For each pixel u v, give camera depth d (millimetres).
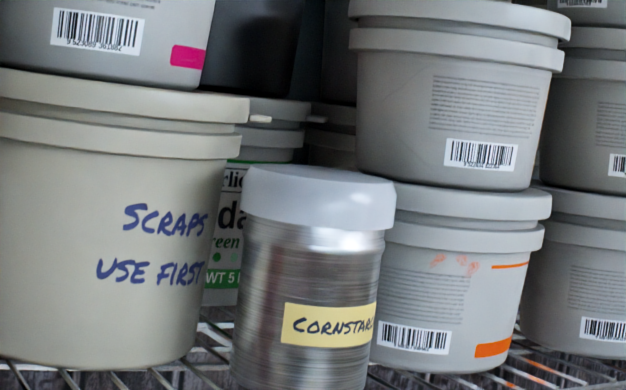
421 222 523
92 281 449
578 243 589
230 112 492
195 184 484
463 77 533
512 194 539
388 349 527
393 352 525
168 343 478
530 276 627
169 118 466
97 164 450
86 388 750
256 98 633
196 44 512
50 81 442
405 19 547
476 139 534
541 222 612
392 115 549
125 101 448
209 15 525
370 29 560
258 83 655
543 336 608
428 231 517
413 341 522
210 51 637
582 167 610
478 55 528
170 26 491
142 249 461
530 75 546
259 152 646
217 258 629
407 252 525
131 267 458
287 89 692
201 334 801
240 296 474
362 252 460
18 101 450
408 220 526
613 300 583
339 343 453
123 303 456
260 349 454
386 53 555
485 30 533
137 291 460
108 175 452
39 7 474
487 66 534
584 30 609
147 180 461
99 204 451
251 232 470
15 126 444
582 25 625
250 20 647
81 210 448
